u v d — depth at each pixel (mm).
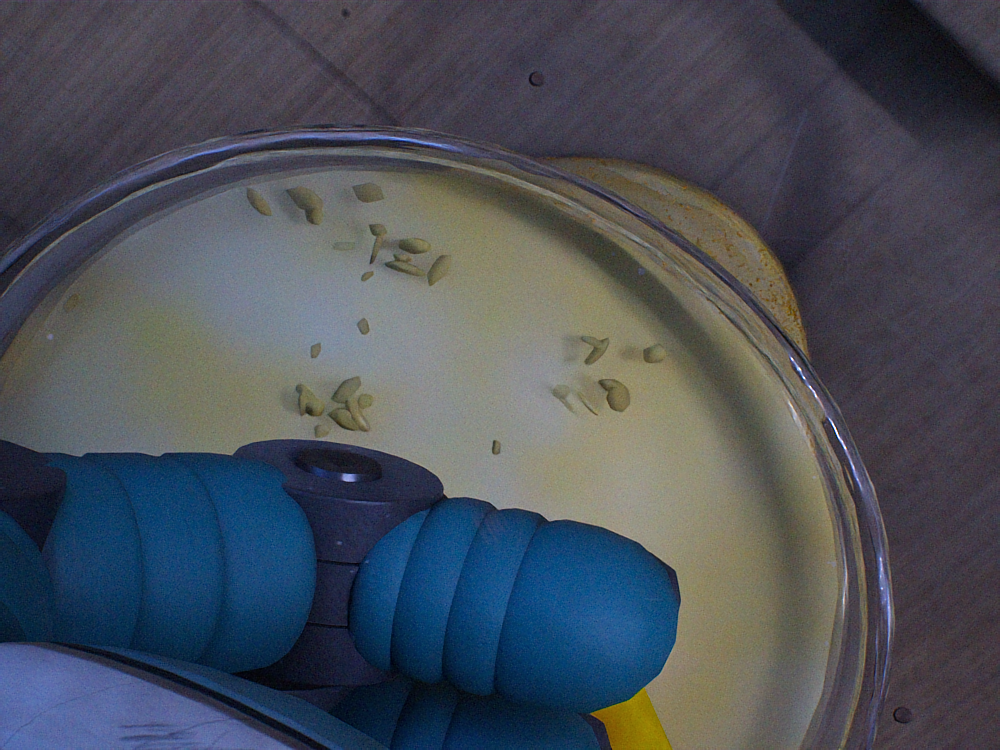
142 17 326
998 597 321
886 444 319
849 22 304
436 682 148
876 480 320
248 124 327
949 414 315
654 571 145
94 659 84
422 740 152
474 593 142
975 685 325
